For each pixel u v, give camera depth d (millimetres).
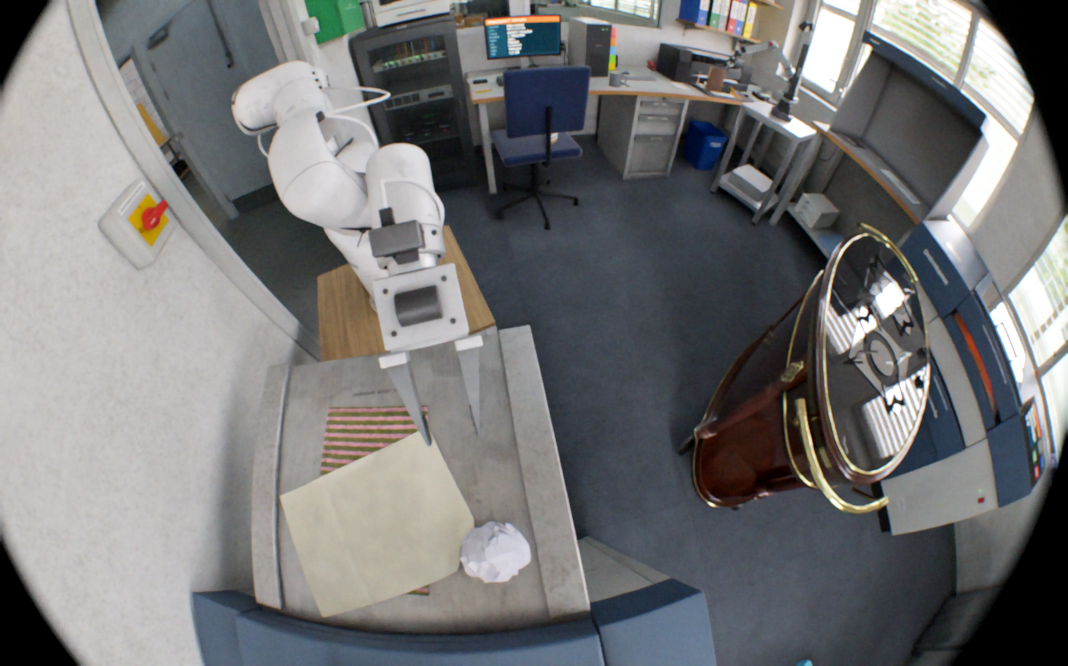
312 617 281
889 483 758
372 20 1570
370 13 1521
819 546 818
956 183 469
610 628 252
